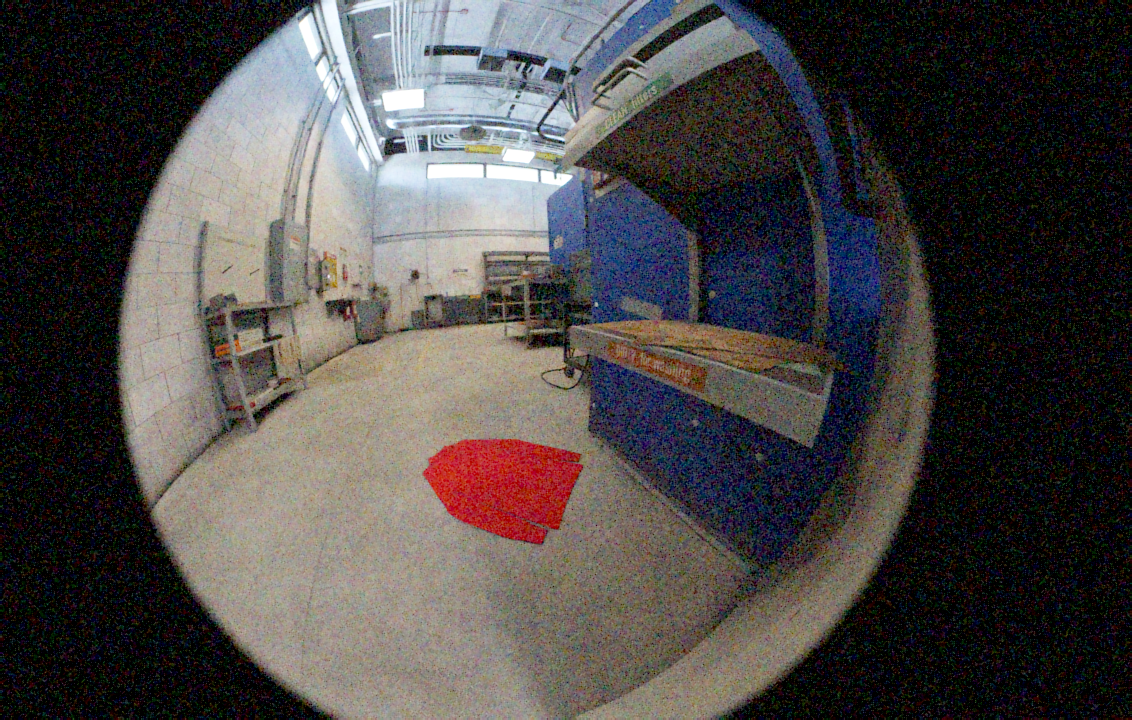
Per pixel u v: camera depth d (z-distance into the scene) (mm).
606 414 1006
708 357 205
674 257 574
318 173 2031
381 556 467
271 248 1442
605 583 416
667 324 461
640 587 381
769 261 313
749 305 384
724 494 450
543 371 2162
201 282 546
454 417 1362
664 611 293
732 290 421
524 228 6575
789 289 282
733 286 416
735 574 304
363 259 4676
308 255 2115
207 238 504
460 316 6206
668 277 611
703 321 522
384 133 4220
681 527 532
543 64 1706
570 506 705
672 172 358
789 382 122
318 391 1737
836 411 188
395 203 5223
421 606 343
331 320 3127
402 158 4889
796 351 195
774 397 128
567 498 738
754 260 348
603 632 282
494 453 1014
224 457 574
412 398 1638
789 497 263
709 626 201
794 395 110
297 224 1688
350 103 2043
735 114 131
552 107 988
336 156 2391
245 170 662
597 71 540
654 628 257
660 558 450
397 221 5382
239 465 588
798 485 247
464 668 198
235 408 876
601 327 437
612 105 220
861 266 107
